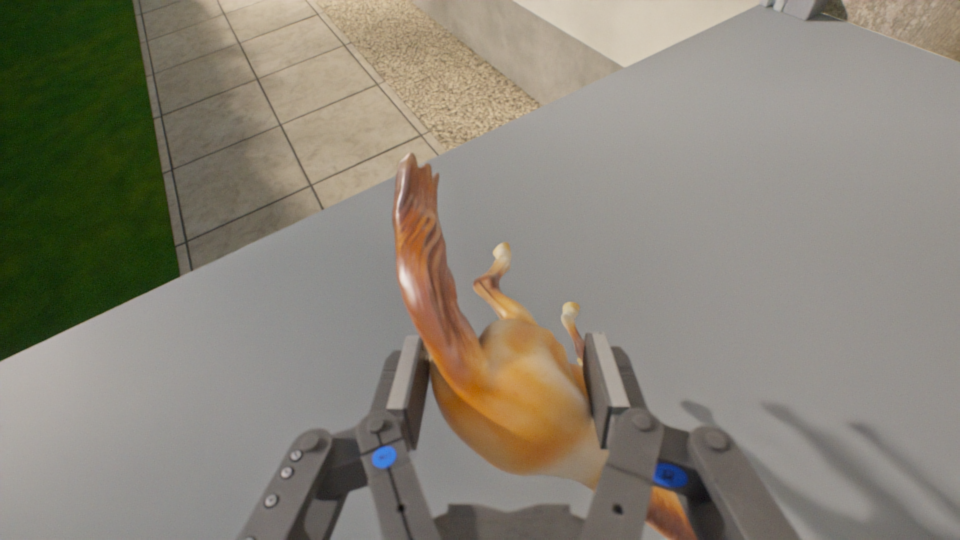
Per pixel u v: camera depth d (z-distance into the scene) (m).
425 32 2.298
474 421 0.146
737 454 0.111
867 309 0.355
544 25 1.533
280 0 2.779
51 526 0.331
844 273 0.376
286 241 0.478
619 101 0.553
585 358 0.161
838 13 0.601
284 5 2.725
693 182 0.458
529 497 0.304
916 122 0.471
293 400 0.368
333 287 0.433
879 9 0.561
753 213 0.425
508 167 0.505
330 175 1.705
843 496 0.283
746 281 0.383
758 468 0.298
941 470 0.285
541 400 0.143
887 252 0.383
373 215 0.485
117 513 0.331
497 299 0.190
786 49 0.576
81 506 0.337
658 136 0.506
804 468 0.295
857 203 0.417
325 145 1.822
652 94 0.553
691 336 0.359
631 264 0.407
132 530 0.322
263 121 1.983
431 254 0.155
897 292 0.360
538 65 1.690
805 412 0.315
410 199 0.169
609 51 1.313
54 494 0.345
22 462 0.364
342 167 1.723
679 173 0.468
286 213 1.607
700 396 0.330
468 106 1.863
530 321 0.184
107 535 0.322
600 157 0.497
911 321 0.345
